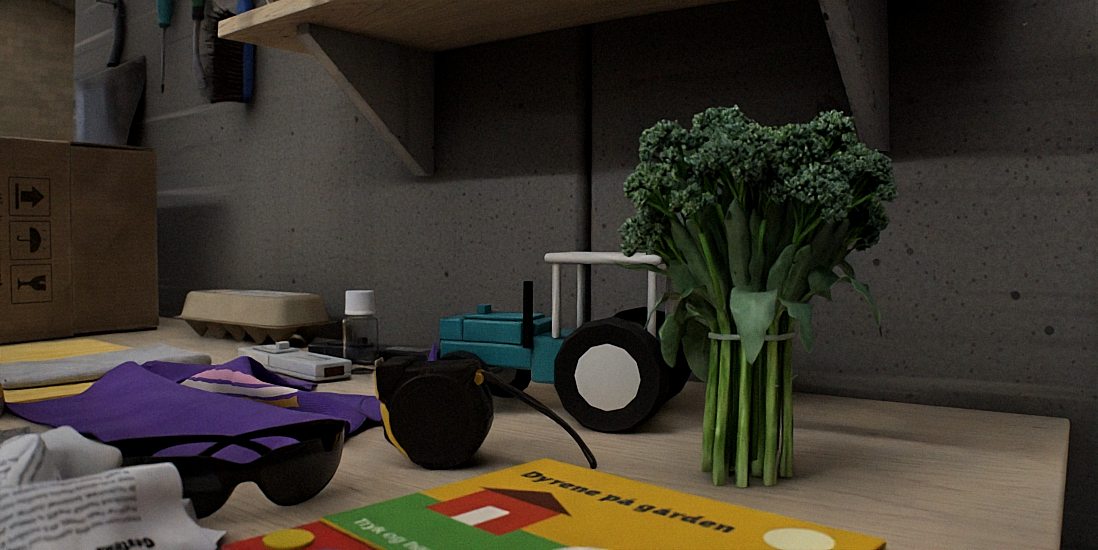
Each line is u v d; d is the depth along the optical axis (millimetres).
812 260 463
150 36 1471
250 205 1279
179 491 328
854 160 449
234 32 884
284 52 1212
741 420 463
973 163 658
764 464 469
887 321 709
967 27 653
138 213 1214
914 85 684
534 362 656
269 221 1249
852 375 730
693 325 508
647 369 590
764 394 477
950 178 670
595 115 885
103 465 347
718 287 457
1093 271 606
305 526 342
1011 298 645
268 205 1249
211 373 686
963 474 476
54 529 271
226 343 1099
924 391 691
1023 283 638
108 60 1523
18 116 17064
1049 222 624
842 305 734
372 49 933
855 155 451
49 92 17616
